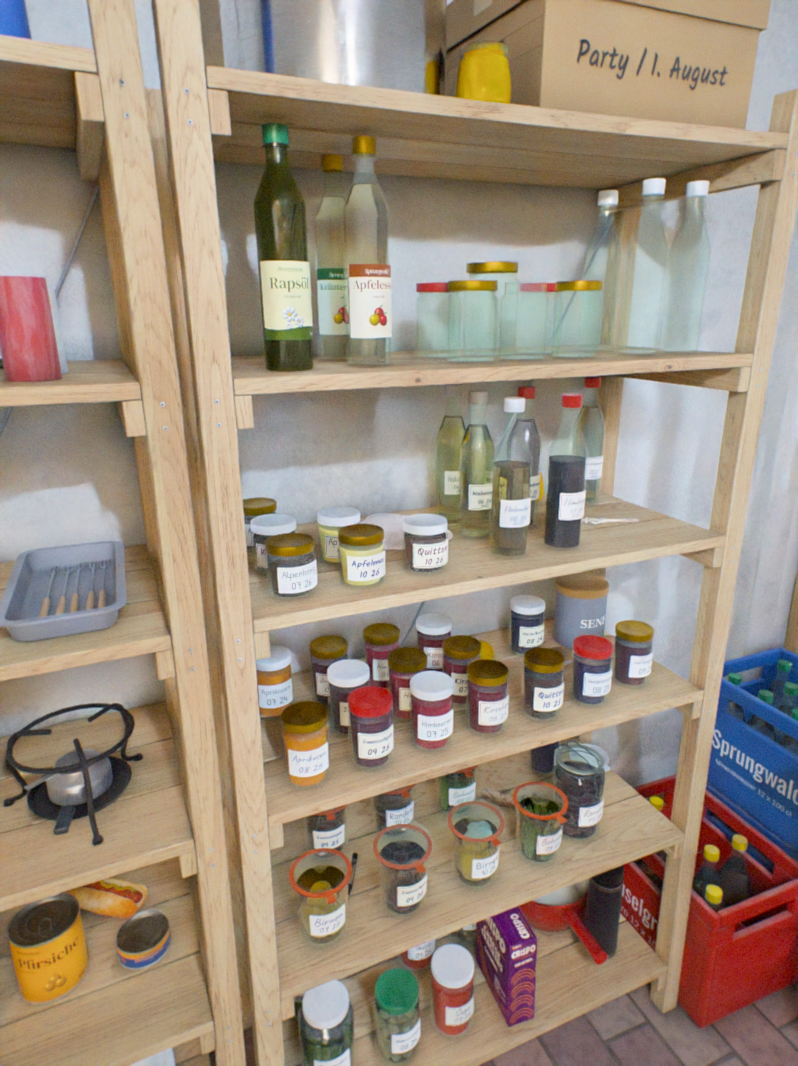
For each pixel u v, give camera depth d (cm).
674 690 136.5
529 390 123.8
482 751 118.0
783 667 188.2
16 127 92.1
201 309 80.0
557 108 94.9
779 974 165.0
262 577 108.2
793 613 194.8
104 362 107.4
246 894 105.7
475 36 104.6
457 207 130.6
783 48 149.7
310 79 78.1
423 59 88.2
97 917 128.1
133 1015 110.9
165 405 81.3
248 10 84.7
